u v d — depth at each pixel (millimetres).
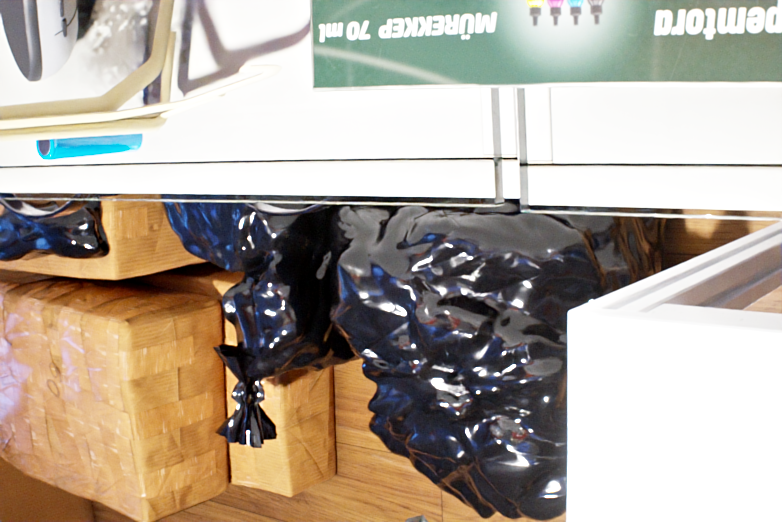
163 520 2256
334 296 1427
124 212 1696
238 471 1862
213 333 1785
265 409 1790
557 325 1322
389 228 1380
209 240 1550
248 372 1567
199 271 1905
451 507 1772
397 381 1421
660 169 448
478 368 1315
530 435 1338
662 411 589
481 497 1431
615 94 452
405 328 1348
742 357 556
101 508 2394
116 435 1686
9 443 1910
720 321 571
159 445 1705
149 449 1690
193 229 1564
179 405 1730
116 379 1648
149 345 1667
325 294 1582
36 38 604
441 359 1340
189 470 1761
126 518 2339
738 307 767
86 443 1751
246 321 1556
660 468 594
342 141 547
